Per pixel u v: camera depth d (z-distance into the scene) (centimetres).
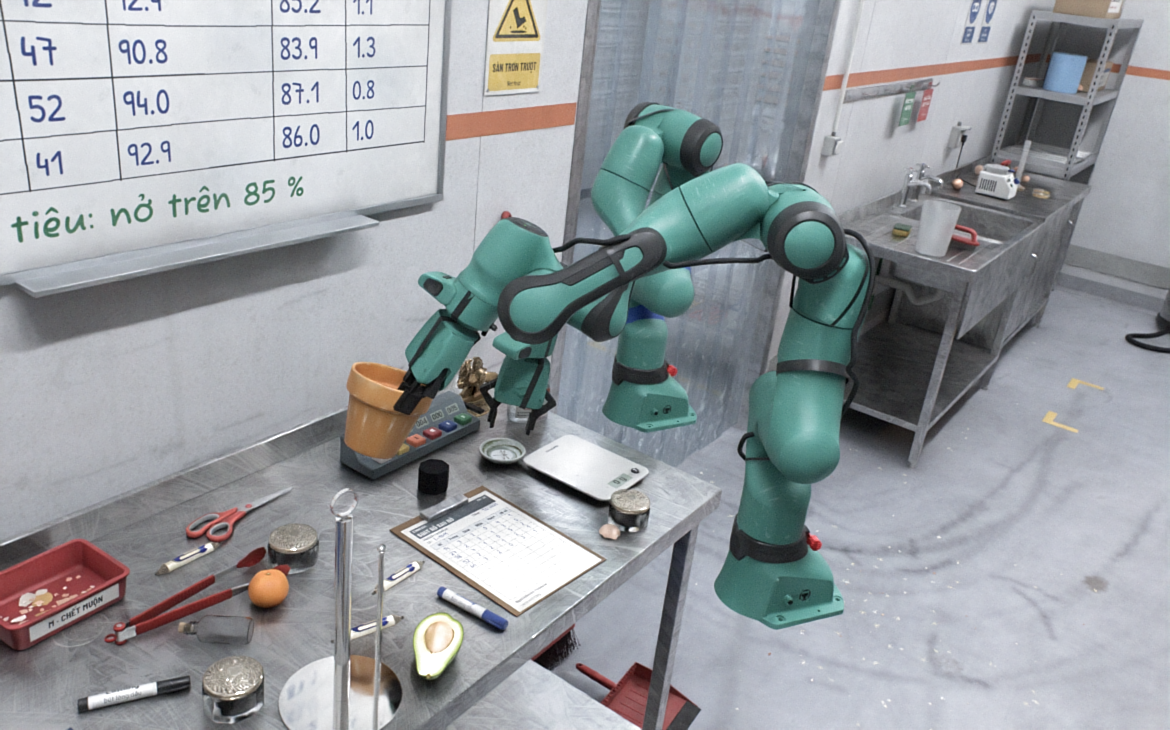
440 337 147.1
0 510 154.7
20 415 152.2
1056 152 613.8
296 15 167.5
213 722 128.2
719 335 461.9
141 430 170.8
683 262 137.1
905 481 396.8
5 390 149.0
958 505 383.7
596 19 238.6
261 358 187.4
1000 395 491.5
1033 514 384.0
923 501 383.4
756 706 268.4
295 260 186.4
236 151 166.4
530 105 228.9
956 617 316.3
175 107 154.8
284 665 139.0
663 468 203.0
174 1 149.2
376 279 205.7
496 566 165.0
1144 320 634.6
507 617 153.8
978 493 394.6
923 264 380.0
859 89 395.1
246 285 179.0
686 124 188.7
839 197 420.4
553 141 240.7
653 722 221.3
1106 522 384.8
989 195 502.1
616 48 682.4
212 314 175.0
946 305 510.8
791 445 142.1
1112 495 406.2
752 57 715.1
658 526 182.6
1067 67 563.0
